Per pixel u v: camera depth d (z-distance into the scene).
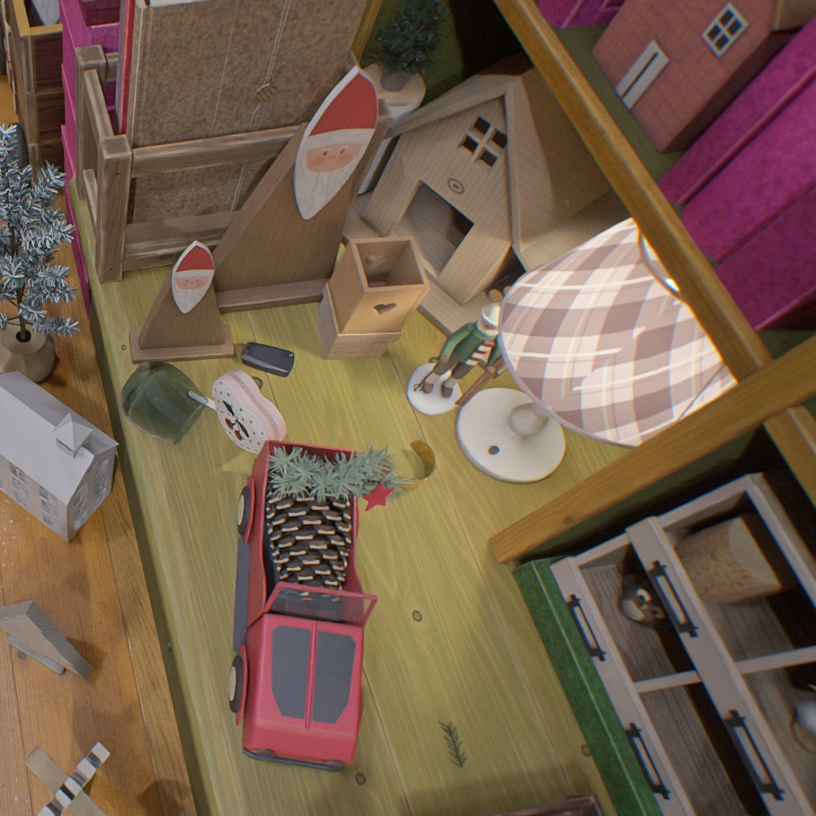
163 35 0.829
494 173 0.904
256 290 1.075
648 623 0.813
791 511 0.607
